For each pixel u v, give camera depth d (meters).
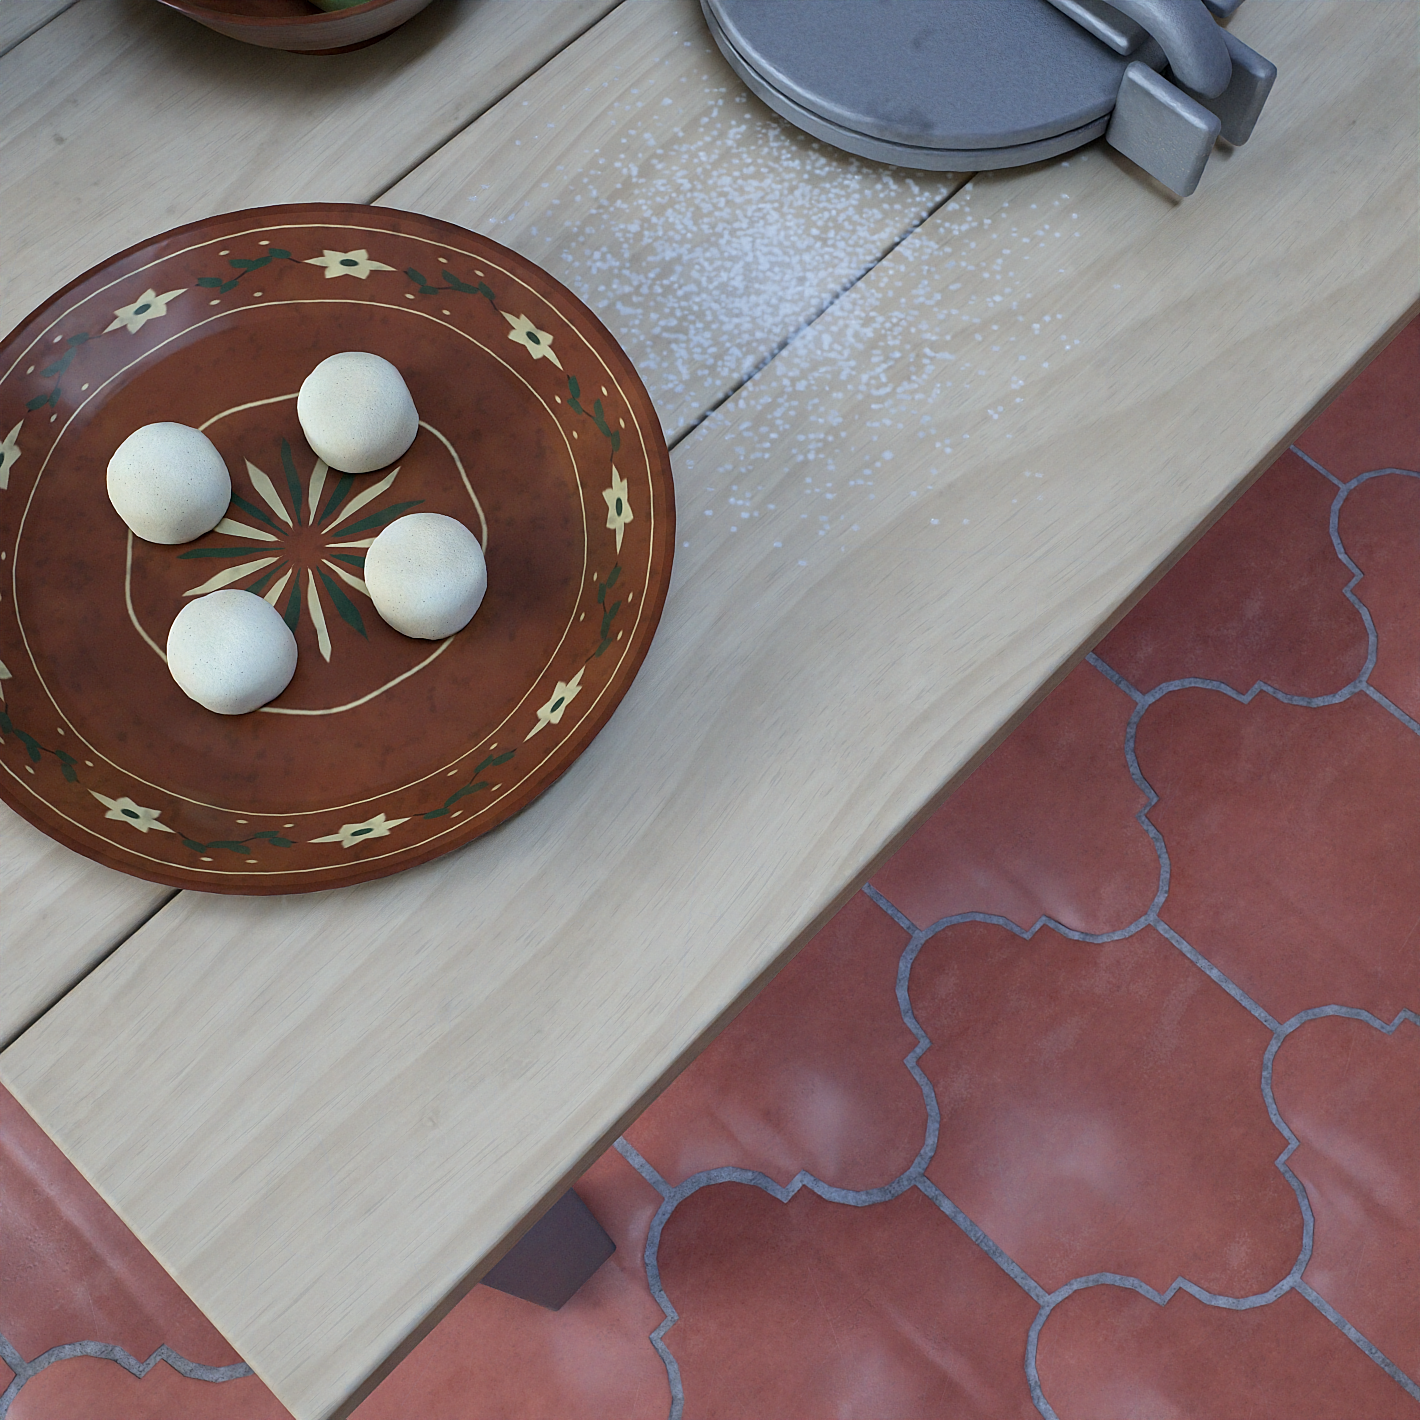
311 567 0.578
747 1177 1.339
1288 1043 1.372
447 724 0.558
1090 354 0.620
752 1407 1.278
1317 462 1.554
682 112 0.656
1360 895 1.414
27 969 0.542
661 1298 1.308
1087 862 1.423
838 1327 1.298
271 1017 0.537
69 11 0.673
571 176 0.646
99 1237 1.320
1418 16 0.672
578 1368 1.288
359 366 0.571
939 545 0.593
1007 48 0.624
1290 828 1.434
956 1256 1.315
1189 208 0.641
